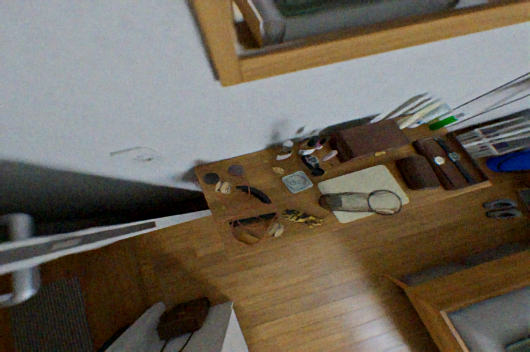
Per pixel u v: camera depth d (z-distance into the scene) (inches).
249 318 42.14
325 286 43.94
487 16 7.14
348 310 42.70
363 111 15.70
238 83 7.18
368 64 9.04
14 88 5.47
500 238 47.07
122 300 42.85
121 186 18.91
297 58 6.67
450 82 14.35
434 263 45.43
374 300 43.27
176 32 5.10
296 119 13.55
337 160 18.94
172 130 10.37
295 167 18.71
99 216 35.59
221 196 17.90
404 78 11.58
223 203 17.73
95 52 5.06
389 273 44.77
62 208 21.54
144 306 42.58
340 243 46.44
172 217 17.10
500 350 24.95
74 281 43.64
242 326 41.73
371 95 12.83
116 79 6.09
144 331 34.76
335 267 45.01
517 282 30.77
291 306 42.81
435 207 48.95
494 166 50.47
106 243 10.38
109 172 14.18
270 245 16.79
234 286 43.78
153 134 10.25
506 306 28.27
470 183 18.10
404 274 44.74
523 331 25.53
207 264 44.96
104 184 16.78
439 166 18.48
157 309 40.38
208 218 47.75
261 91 8.92
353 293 43.60
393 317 42.41
